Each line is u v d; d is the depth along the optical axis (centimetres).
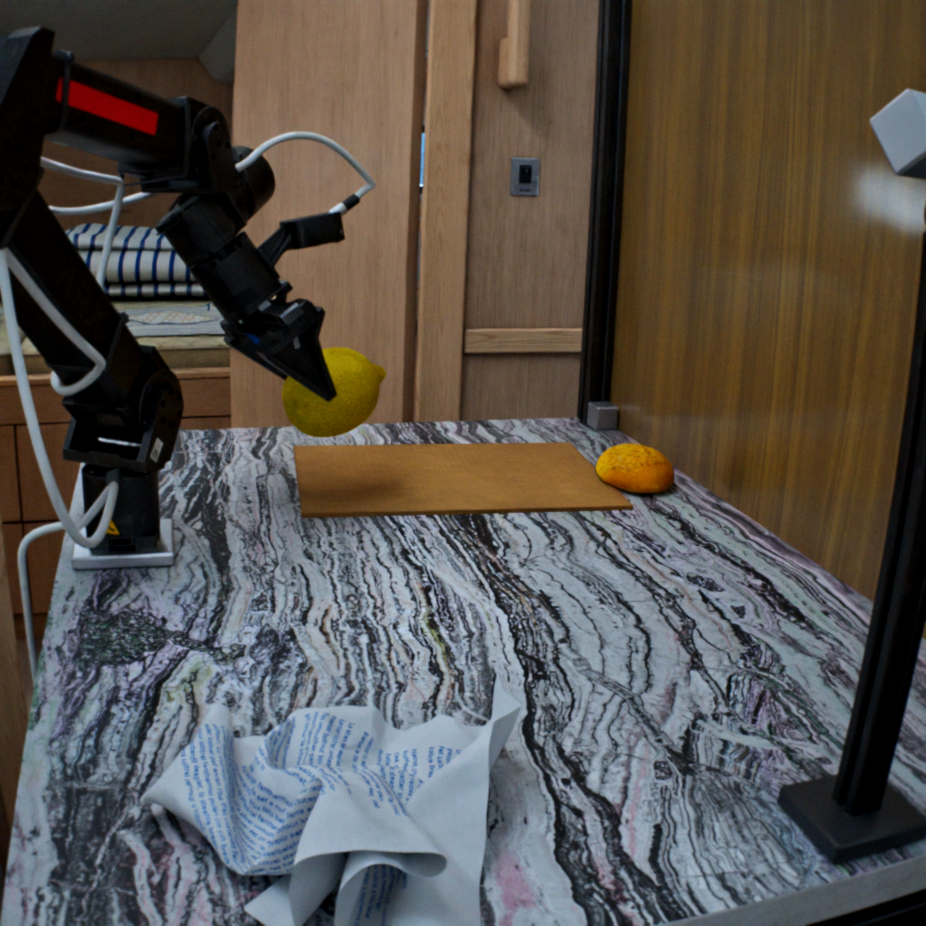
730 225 96.9
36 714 57.4
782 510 90.8
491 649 69.4
